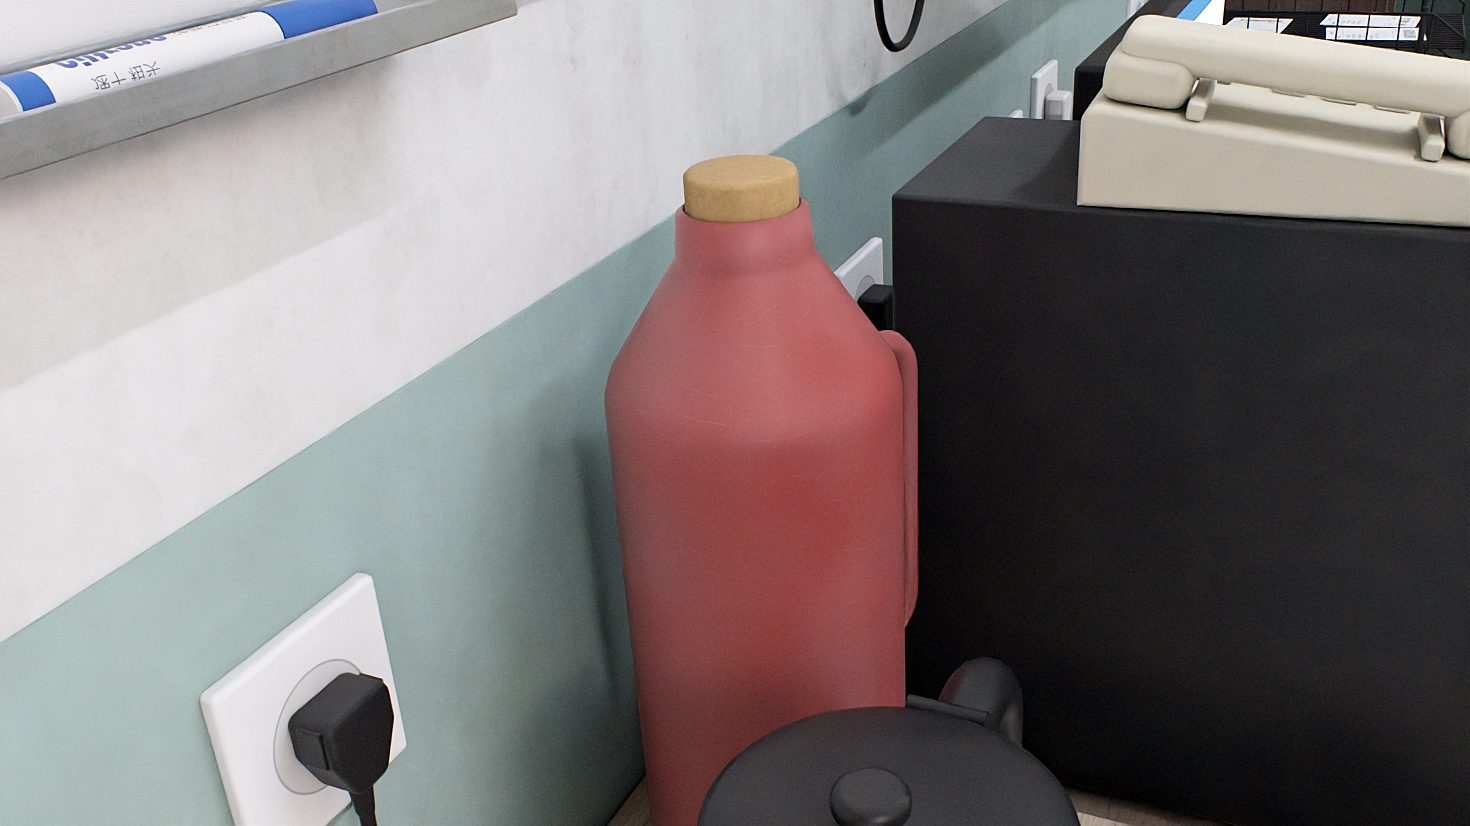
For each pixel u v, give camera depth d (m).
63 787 0.412
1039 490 0.728
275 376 0.471
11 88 0.325
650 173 0.691
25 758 0.399
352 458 0.511
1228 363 0.654
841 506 0.564
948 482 0.750
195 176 0.428
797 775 0.431
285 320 0.472
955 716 0.461
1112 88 0.634
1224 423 0.668
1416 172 0.591
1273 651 0.708
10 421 0.381
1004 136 0.782
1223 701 0.733
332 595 0.508
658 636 0.606
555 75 0.601
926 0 1.043
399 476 0.538
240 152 0.443
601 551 0.695
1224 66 0.614
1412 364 0.618
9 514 0.384
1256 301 0.636
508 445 0.605
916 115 1.054
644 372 0.565
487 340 0.580
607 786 0.737
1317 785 0.730
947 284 0.701
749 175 0.549
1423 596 0.661
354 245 0.498
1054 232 0.665
